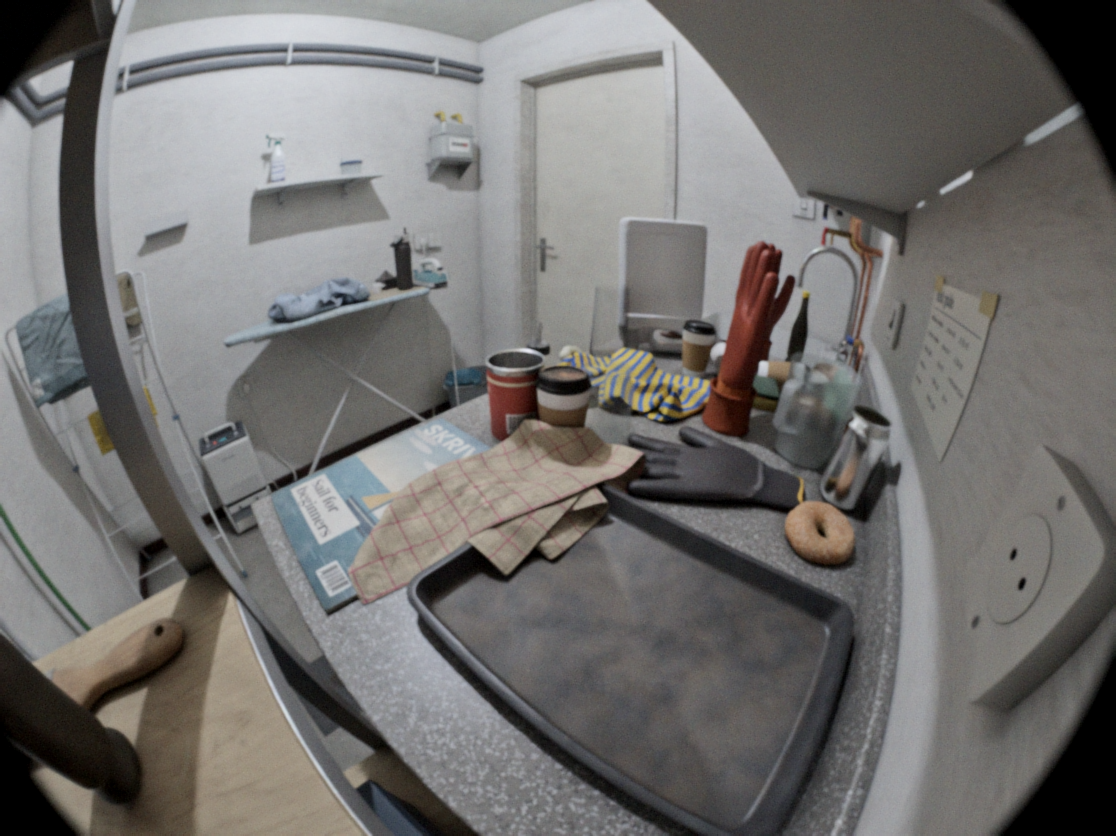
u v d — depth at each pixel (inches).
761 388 23.89
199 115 31.44
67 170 1.98
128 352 4.55
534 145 71.65
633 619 10.96
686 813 4.74
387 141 61.31
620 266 29.70
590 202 70.13
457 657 9.82
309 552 12.73
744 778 5.70
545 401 17.60
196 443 51.95
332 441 76.62
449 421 22.42
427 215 75.94
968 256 7.05
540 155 72.53
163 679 4.02
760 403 23.53
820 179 16.63
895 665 5.58
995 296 5.13
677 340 36.89
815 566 11.93
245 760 3.37
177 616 5.58
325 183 53.82
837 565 11.72
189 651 4.93
